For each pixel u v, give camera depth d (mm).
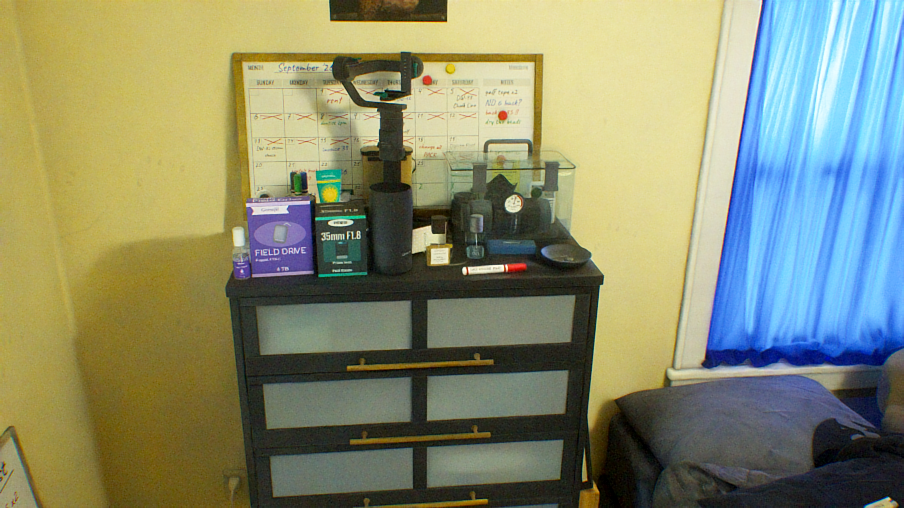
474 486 1750
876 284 2299
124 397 2114
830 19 1960
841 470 1689
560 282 1571
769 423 1925
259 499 1696
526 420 1697
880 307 2322
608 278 2148
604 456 2382
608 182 2040
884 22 1955
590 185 2037
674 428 1956
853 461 1735
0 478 1583
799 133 2030
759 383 2092
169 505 2264
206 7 1763
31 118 1805
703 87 1971
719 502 1659
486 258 1660
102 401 2111
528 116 1912
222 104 1848
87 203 1901
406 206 1517
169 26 1769
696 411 1975
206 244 1976
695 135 2018
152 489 2237
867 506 1568
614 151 2009
